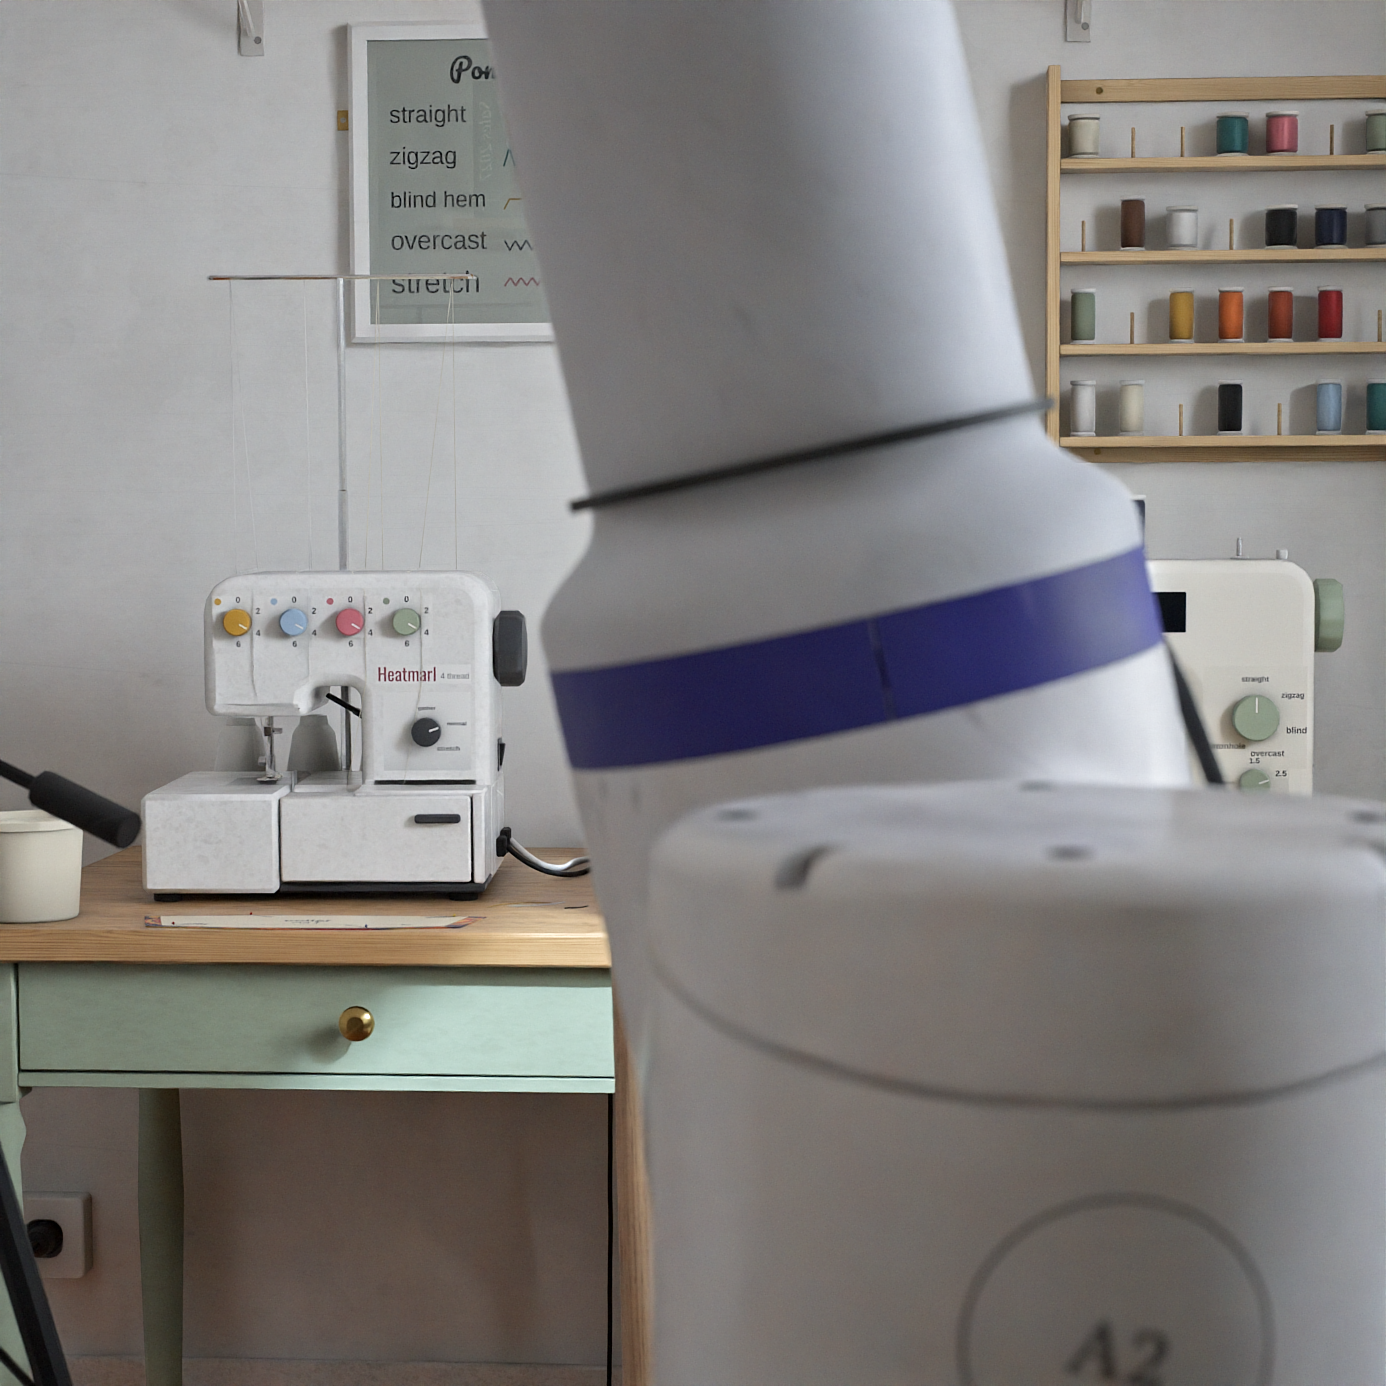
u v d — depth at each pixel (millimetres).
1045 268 2972
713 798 710
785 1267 534
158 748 3081
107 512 3068
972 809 599
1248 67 2945
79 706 3084
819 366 710
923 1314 519
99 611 3076
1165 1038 510
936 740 698
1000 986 511
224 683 2660
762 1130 536
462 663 2657
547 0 720
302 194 3029
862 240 712
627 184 716
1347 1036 523
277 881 2612
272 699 2661
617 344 727
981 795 627
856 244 711
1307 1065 518
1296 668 2605
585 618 729
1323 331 2916
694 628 705
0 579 3082
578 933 2418
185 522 3062
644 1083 704
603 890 756
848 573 694
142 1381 3116
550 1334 3090
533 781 3051
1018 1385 514
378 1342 3105
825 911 524
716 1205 548
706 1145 550
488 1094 3078
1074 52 2958
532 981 2444
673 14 705
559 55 721
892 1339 521
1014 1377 515
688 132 708
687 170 709
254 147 3030
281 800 2604
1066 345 2923
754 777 704
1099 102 2954
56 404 3064
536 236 751
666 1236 569
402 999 2453
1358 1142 526
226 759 2851
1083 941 508
